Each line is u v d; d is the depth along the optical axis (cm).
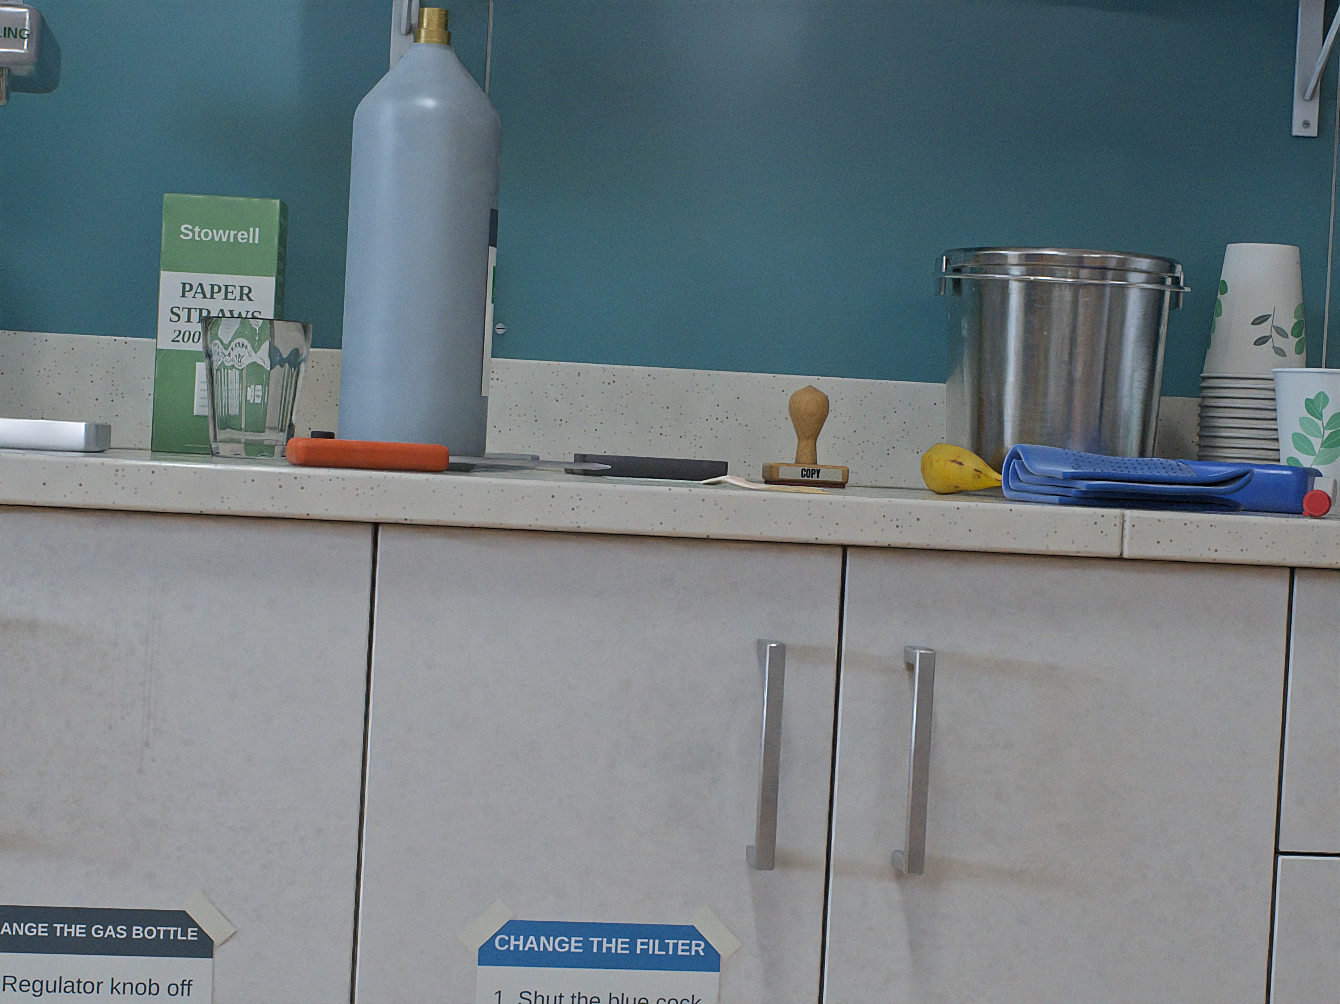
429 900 171.4
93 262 227.2
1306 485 199.2
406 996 171.3
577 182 232.4
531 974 172.3
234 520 169.1
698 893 173.6
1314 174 241.1
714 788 173.6
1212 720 177.9
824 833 174.6
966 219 237.0
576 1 232.0
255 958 170.0
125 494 165.8
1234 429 227.1
